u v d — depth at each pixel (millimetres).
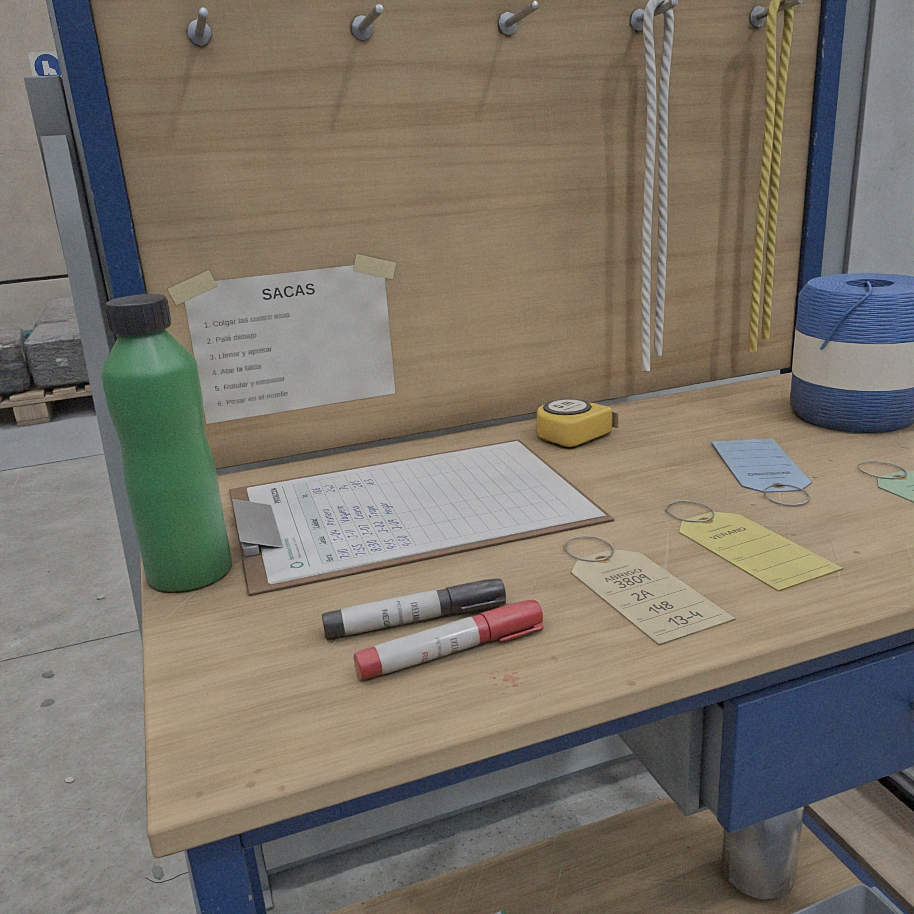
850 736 647
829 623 586
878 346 873
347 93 847
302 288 894
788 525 726
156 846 450
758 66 990
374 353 944
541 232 965
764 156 978
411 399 977
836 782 660
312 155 855
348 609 605
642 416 1010
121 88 779
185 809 460
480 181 922
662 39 940
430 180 903
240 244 859
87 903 1497
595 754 1644
